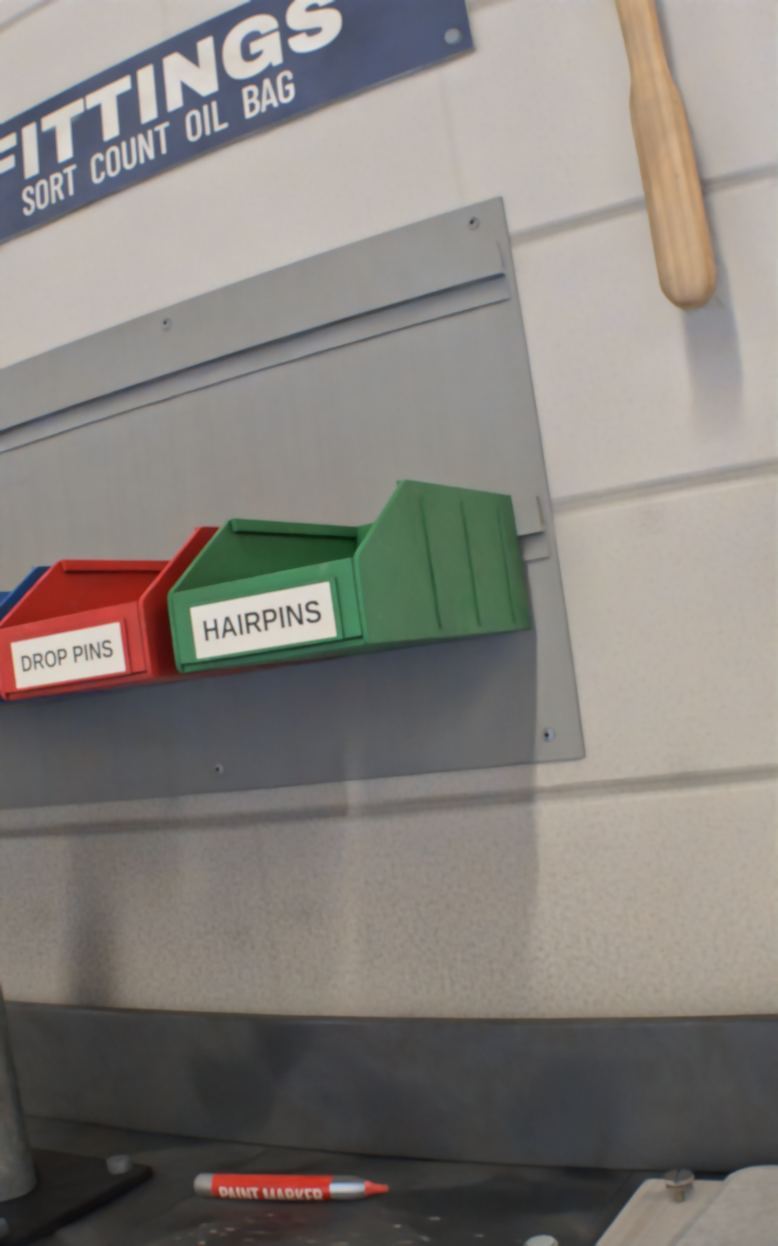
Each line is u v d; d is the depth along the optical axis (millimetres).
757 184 622
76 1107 862
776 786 630
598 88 663
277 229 771
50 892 883
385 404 734
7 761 897
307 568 537
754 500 632
